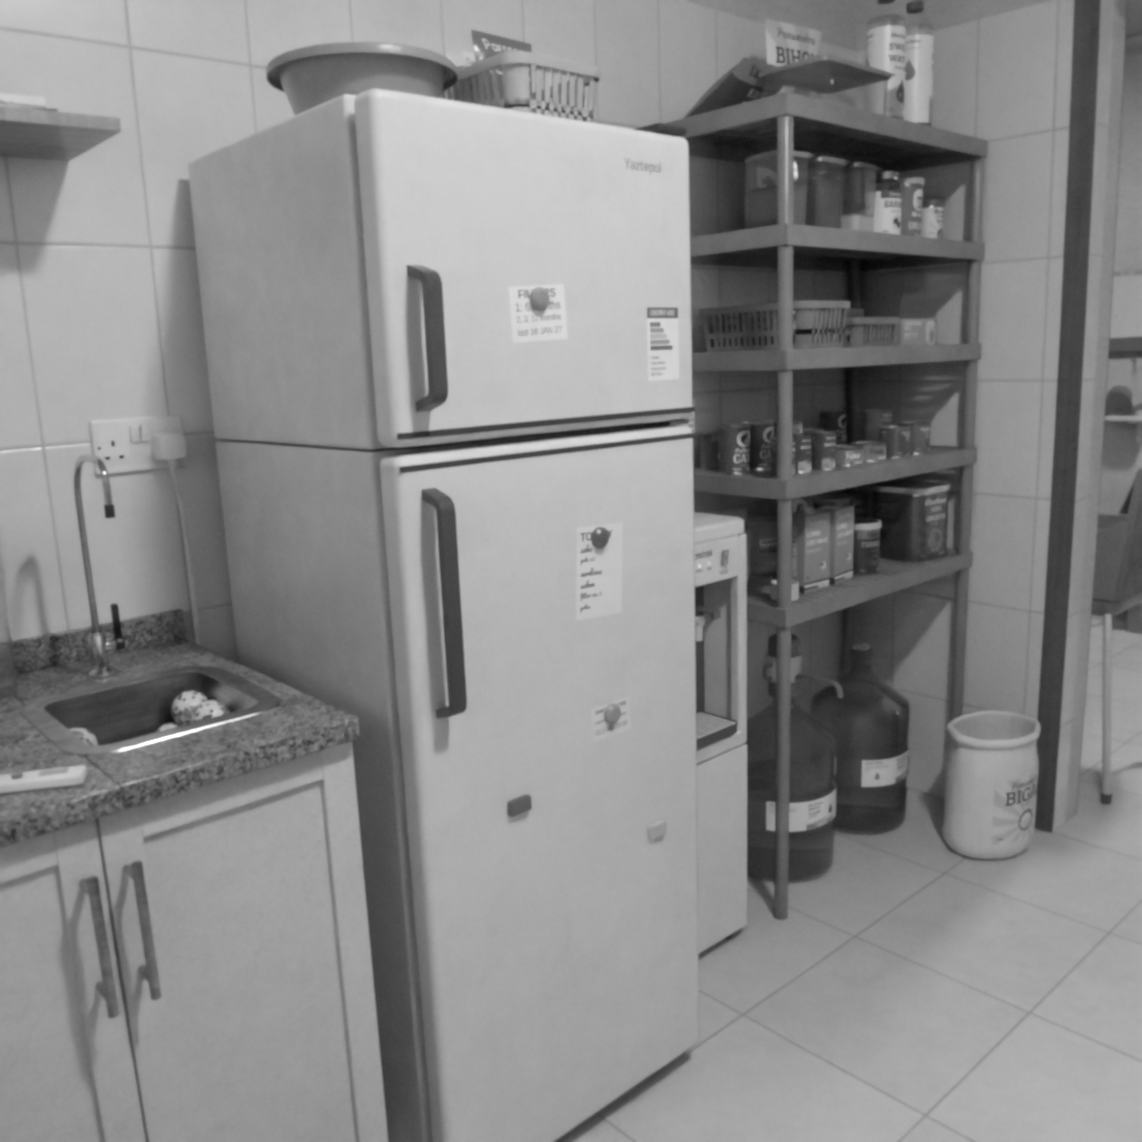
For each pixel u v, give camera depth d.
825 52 2.694
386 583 1.380
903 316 2.819
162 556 1.701
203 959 1.239
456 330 1.326
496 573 1.422
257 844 1.268
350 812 1.344
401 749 1.405
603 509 1.543
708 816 2.165
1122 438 5.176
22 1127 1.117
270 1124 1.331
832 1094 1.806
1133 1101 1.748
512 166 1.351
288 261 1.416
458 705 1.354
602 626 1.574
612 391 1.524
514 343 1.391
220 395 1.655
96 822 1.134
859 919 2.364
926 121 2.435
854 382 2.909
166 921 1.201
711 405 2.569
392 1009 1.557
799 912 2.406
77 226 1.546
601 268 1.478
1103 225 2.464
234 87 1.677
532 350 1.413
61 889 1.112
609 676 1.599
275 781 1.265
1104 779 2.894
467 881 1.459
